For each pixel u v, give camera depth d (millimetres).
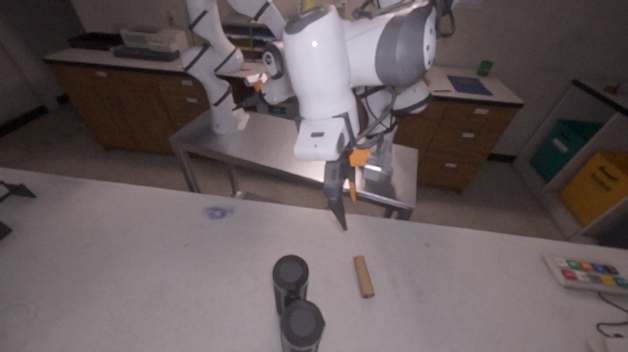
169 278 660
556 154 2140
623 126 1702
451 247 764
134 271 671
